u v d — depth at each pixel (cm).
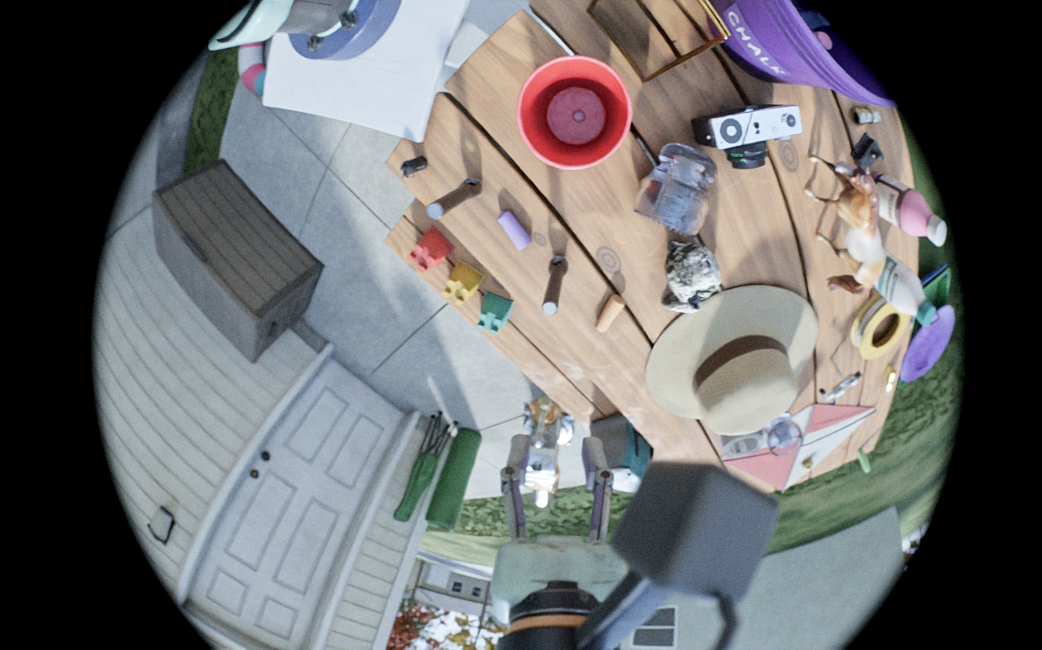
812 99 17.8
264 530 112.5
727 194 30.0
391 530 166.2
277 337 147.7
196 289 96.1
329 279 149.4
